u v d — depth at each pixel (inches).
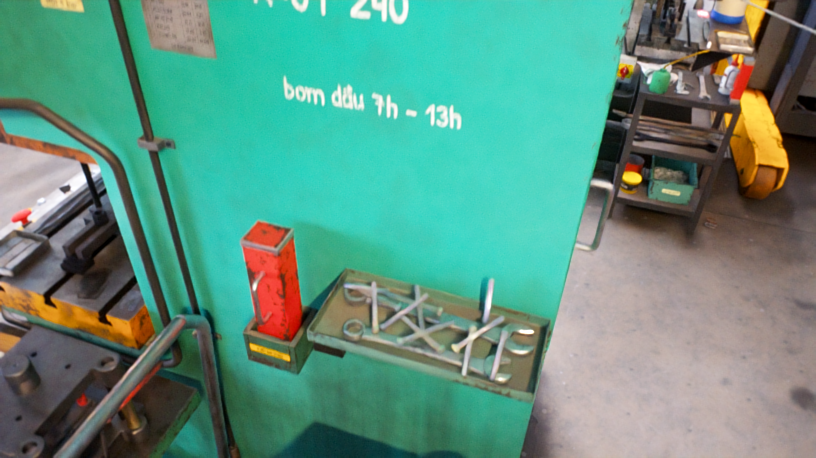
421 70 32.90
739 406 86.34
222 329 53.80
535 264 38.12
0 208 118.99
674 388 88.66
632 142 109.91
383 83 34.13
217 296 51.14
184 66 38.01
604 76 29.86
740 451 80.71
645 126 114.48
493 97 32.45
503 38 30.41
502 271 39.33
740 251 113.32
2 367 42.97
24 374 42.99
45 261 60.59
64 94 43.00
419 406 50.90
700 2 163.69
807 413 85.51
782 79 133.35
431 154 35.86
